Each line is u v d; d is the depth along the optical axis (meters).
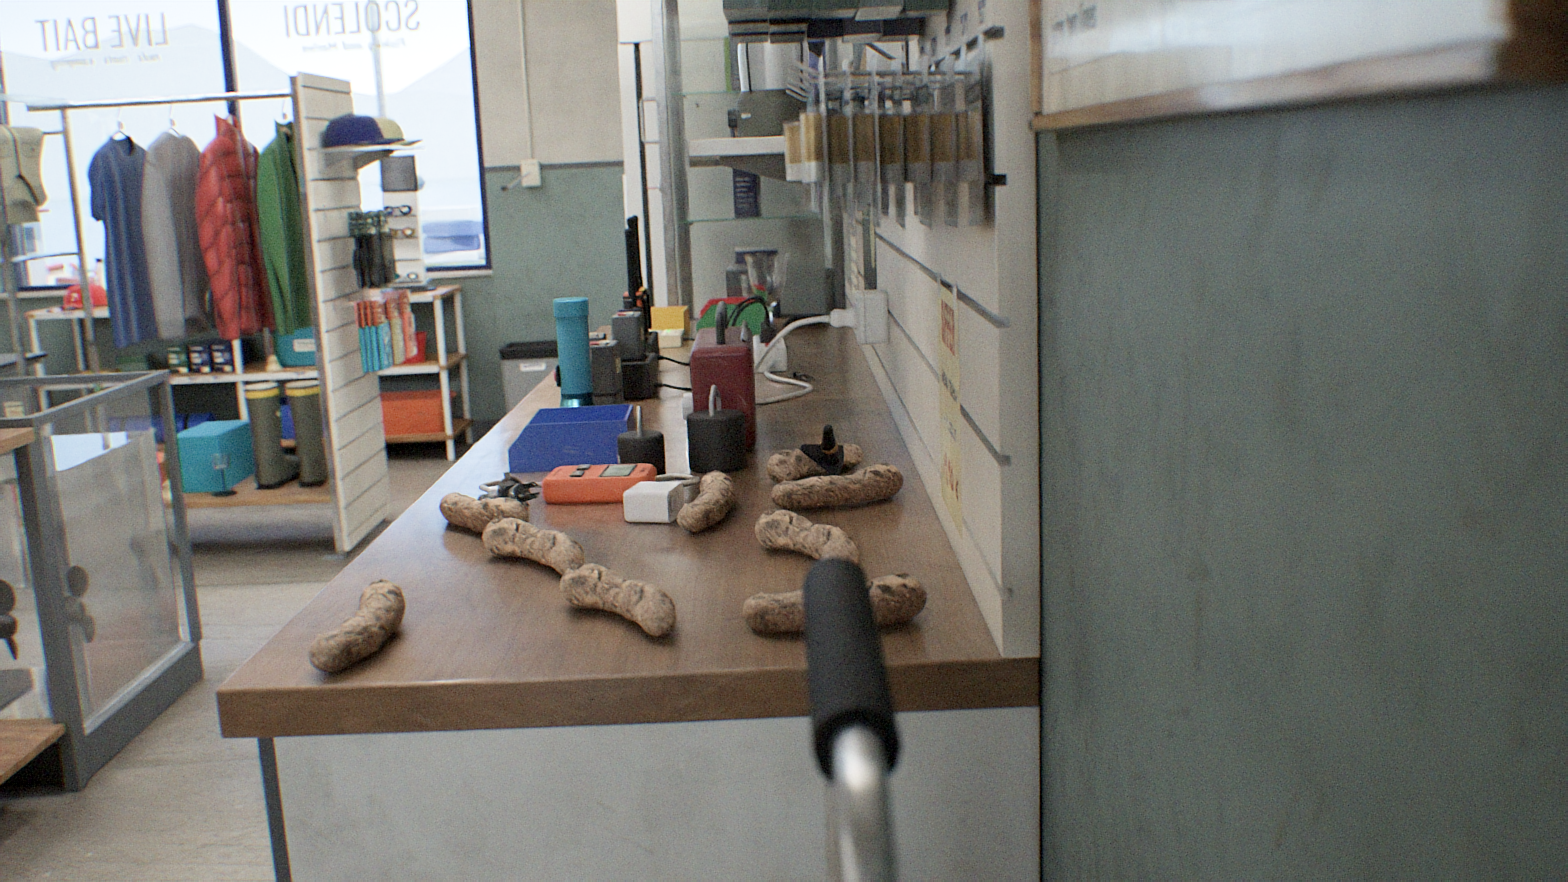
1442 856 0.402
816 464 1.691
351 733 1.066
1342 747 0.475
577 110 6.626
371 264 4.721
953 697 1.065
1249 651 0.571
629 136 4.189
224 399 6.864
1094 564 0.863
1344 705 0.472
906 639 1.111
